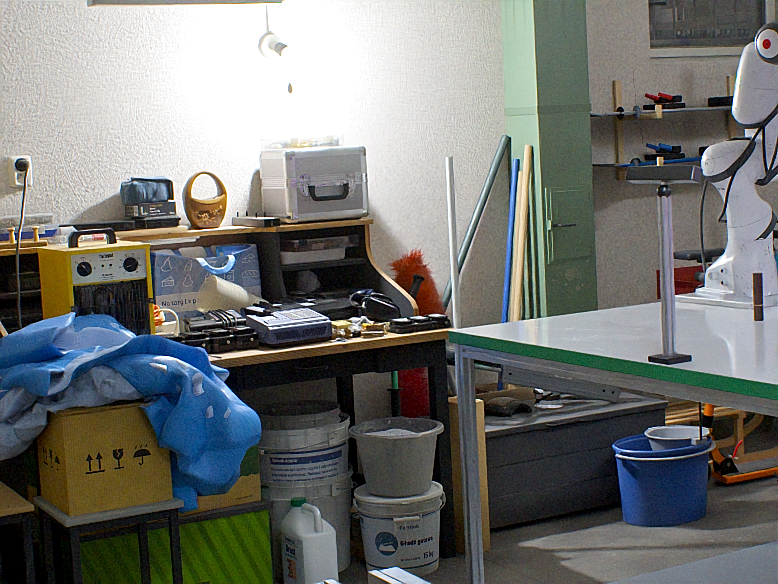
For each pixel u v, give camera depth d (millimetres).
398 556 4584
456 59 5570
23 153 4826
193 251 5090
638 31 5961
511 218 5632
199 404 3841
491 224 5691
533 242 5603
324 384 5398
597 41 5869
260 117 5211
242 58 5164
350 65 5363
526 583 4481
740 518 5070
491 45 5639
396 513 4559
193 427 3818
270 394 5299
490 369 5157
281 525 4531
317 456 4604
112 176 4972
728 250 3719
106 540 4210
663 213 2811
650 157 5932
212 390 3860
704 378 2711
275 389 5307
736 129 6234
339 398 5360
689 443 5057
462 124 5601
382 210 5464
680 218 6124
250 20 5169
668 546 4786
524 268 5675
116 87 4958
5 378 3791
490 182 5633
